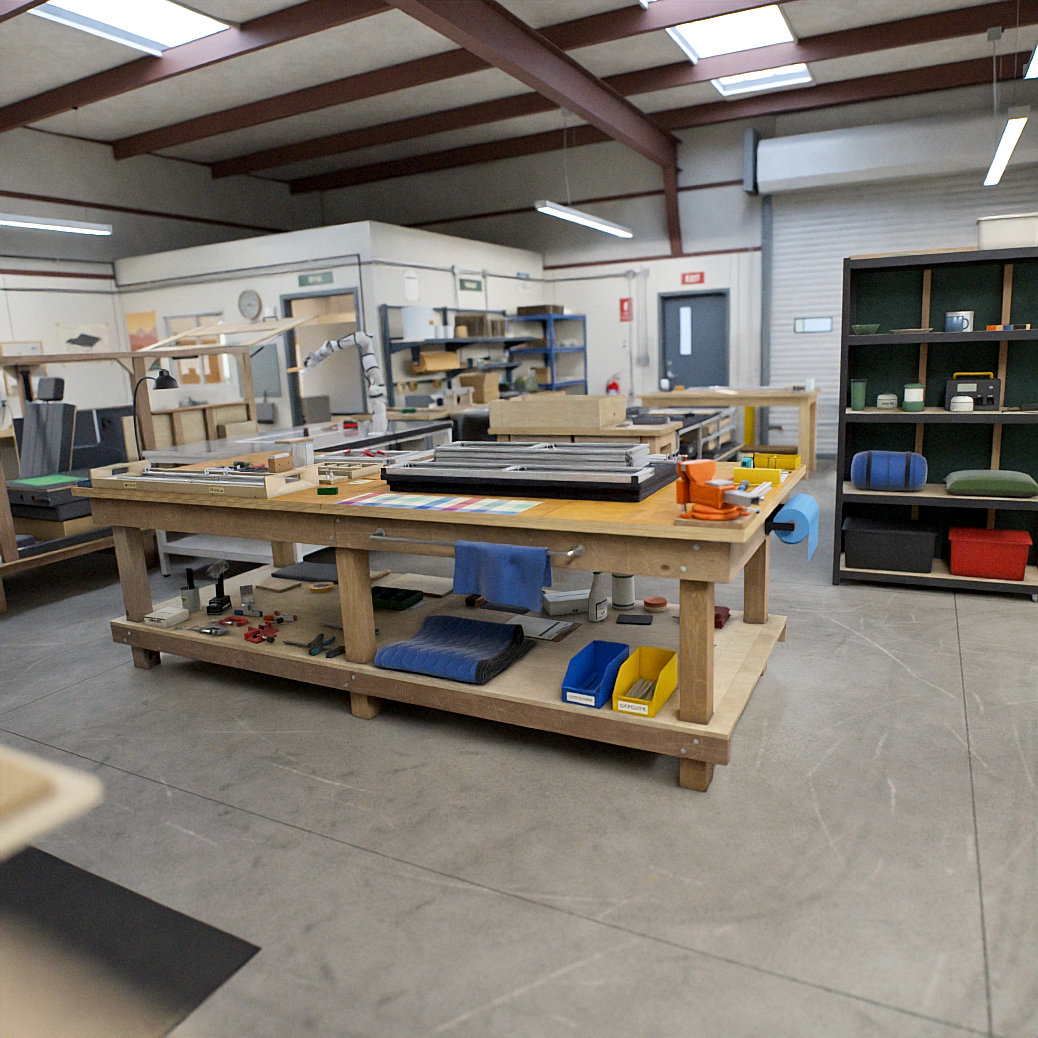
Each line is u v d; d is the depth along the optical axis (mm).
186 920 2001
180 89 7073
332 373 8916
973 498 4078
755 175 8705
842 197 8602
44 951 1900
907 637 3680
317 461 3842
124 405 6711
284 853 2275
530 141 9423
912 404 4182
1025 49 6988
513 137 9510
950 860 2099
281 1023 1676
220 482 3230
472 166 10572
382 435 5439
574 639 3213
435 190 10901
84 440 6412
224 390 8437
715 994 1705
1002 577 4136
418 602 3783
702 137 9161
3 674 3715
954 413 4038
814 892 2010
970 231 8105
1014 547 4072
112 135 8390
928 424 4521
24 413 5972
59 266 8267
